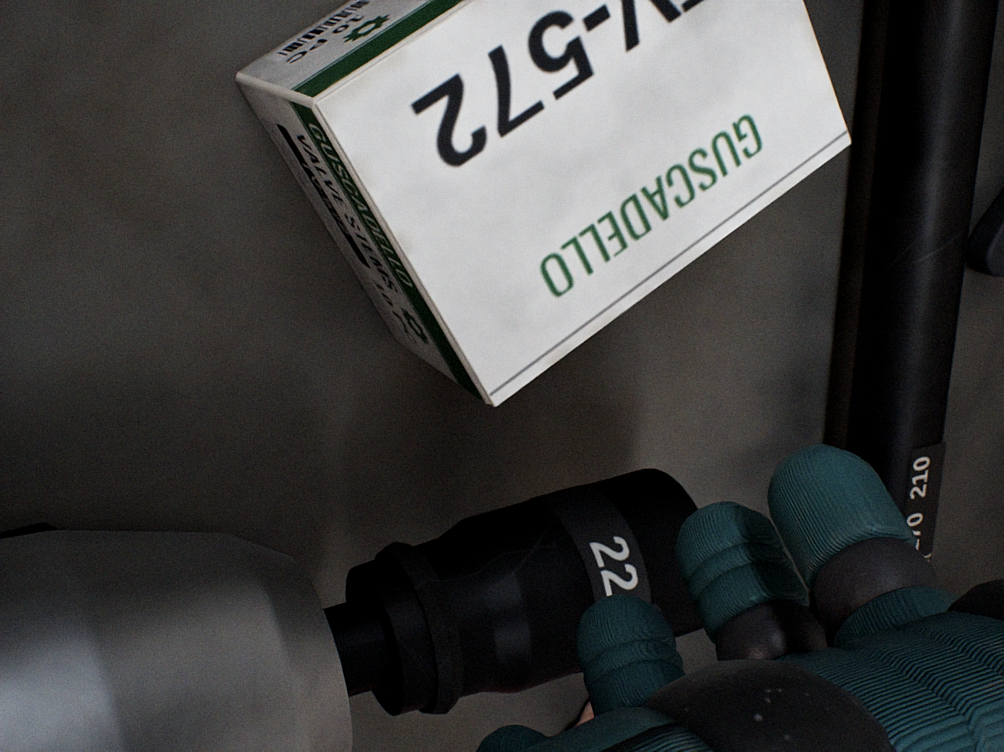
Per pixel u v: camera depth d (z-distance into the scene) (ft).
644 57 0.711
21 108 0.708
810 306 1.029
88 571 0.647
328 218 0.782
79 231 0.743
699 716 0.282
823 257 1.019
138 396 0.790
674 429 1.002
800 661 0.321
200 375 0.805
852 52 0.968
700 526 0.556
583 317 0.746
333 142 0.647
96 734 0.595
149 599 0.645
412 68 0.649
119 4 0.715
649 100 0.721
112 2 0.713
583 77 0.696
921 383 0.976
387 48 0.647
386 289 0.771
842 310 1.047
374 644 0.743
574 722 1.050
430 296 0.695
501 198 0.696
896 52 0.913
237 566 0.688
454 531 0.792
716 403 1.014
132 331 0.776
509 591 0.752
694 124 0.740
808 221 1.000
